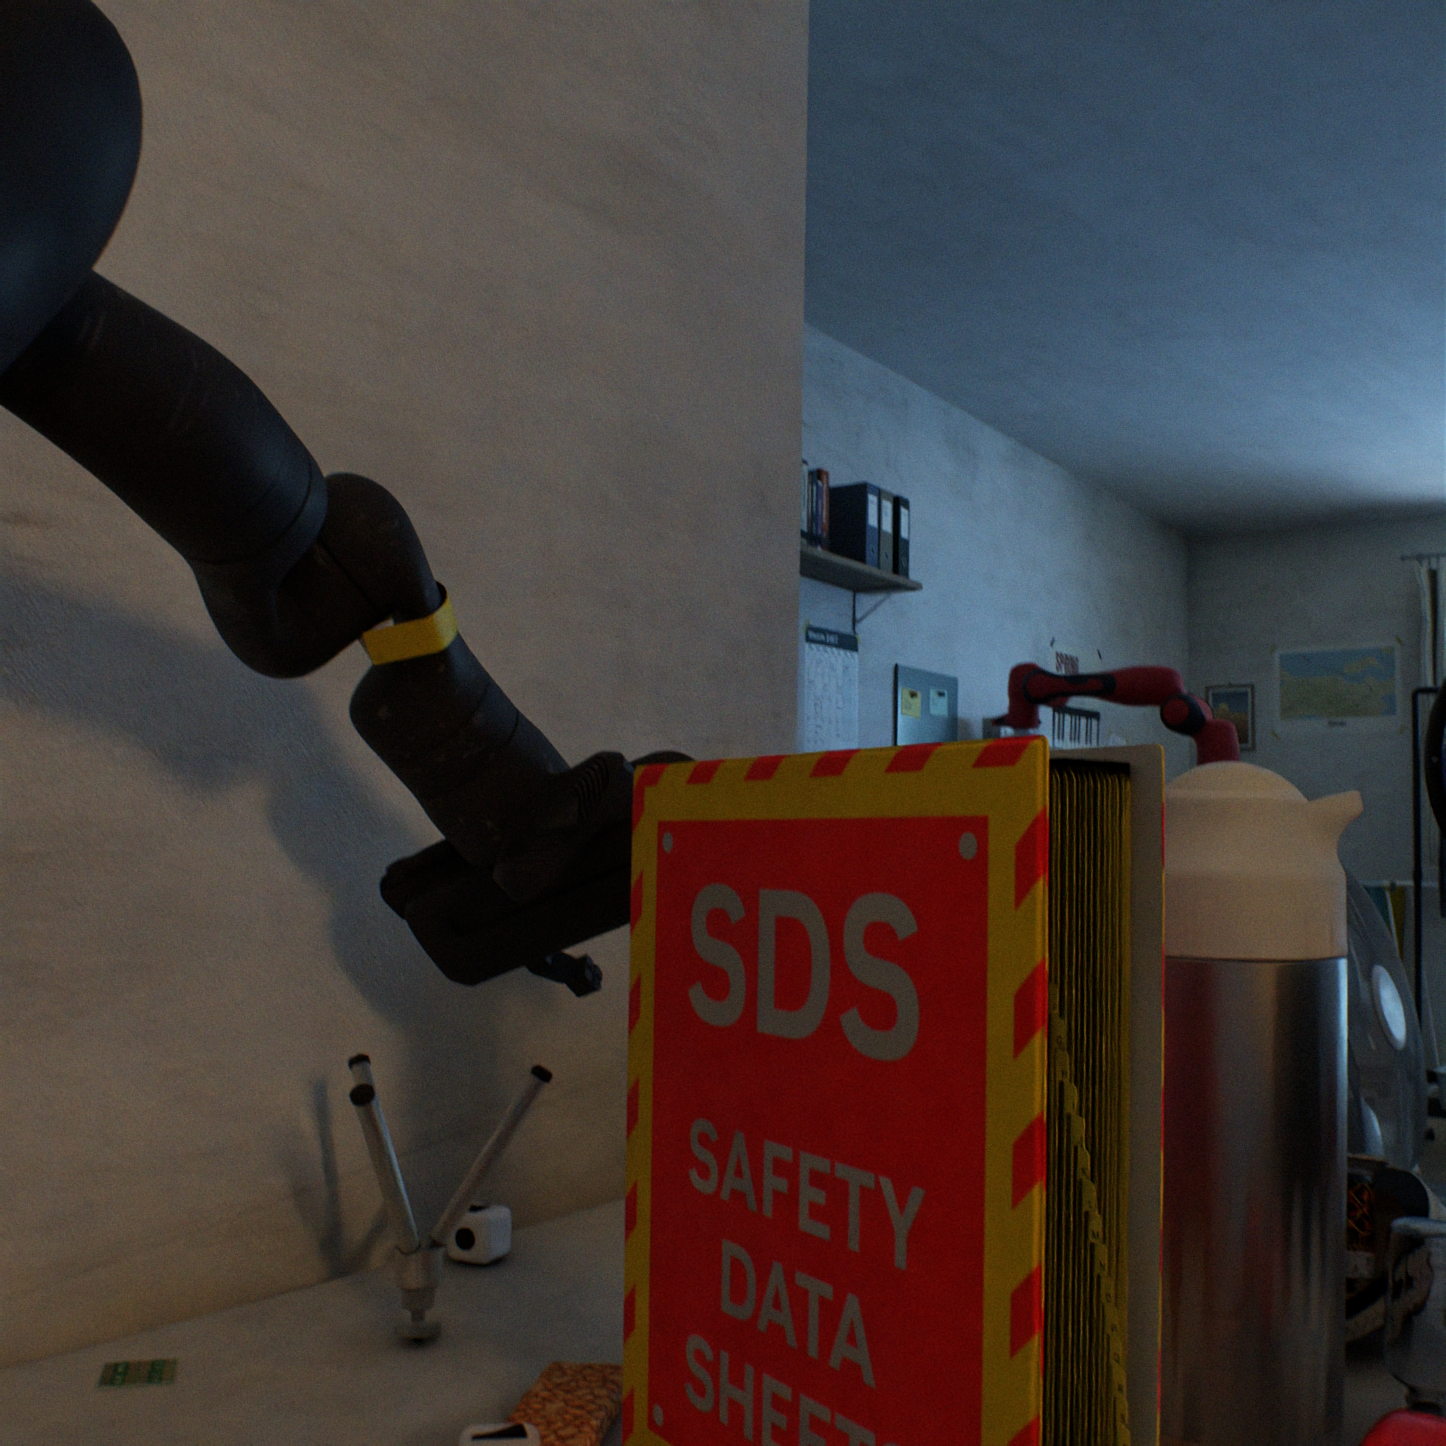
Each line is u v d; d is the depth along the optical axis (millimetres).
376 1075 973
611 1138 1170
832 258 3861
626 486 1208
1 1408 665
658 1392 597
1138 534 6647
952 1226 452
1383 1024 1684
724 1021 568
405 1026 996
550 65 1140
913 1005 474
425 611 688
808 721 4305
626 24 1220
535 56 1126
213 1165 866
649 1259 608
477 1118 1049
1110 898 453
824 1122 511
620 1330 813
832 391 4468
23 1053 770
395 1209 760
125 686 828
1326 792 6763
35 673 782
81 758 804
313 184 945
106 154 396
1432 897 6468
